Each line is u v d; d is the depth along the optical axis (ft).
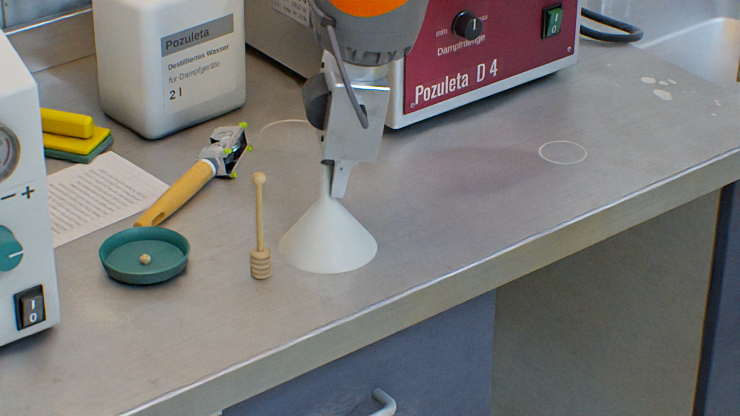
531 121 6.434
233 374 5.090
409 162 6.156
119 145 6.247
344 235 5.552
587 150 6.244
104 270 5.529
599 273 7.317
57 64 6.802
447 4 6.156
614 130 6.378
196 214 5.834
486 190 5.989
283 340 5.203
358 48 5.114
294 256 5.563
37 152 4.907
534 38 6.519
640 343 7.246
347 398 5.625
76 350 5.148
